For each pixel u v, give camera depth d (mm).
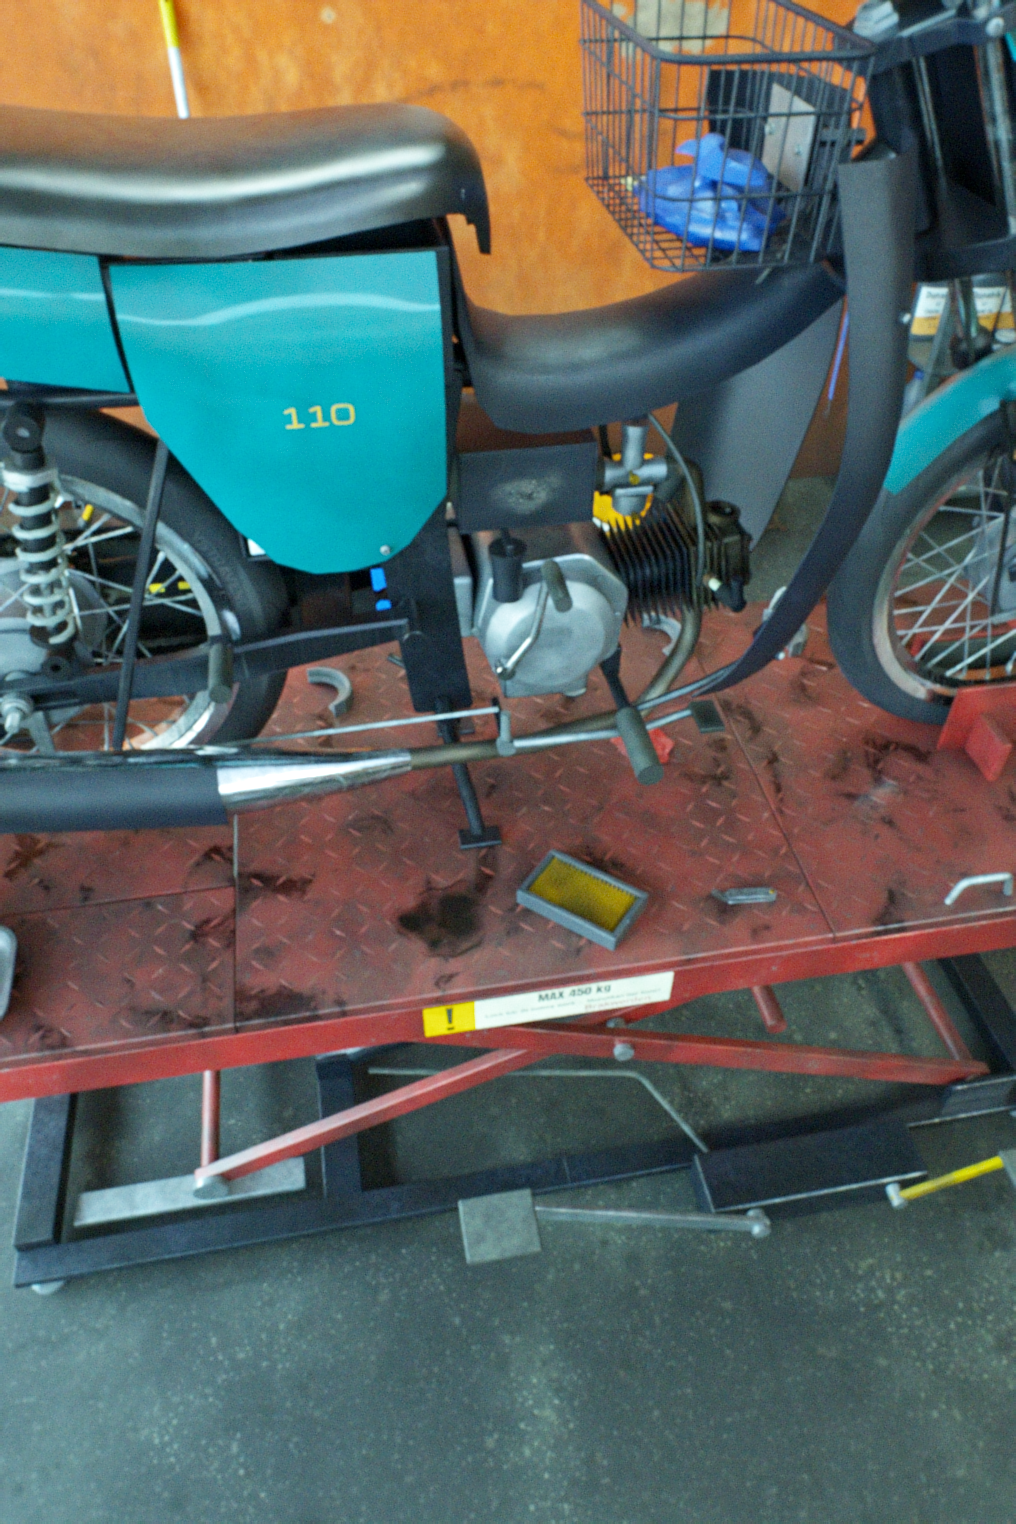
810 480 3504
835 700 1625
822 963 1346
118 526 1204
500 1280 1689
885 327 936
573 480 1153
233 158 875
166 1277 1688
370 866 1381
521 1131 1869
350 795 1472
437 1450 1521
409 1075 1945
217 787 1139
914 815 1453
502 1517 1465
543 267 2906
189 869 1376
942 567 3144
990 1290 1683
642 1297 1672
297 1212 1713
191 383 936
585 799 1470
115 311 915
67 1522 1457
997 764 1475
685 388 1081
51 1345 1616
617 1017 1607
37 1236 1658
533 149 2705
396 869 1378
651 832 1427
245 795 1163
